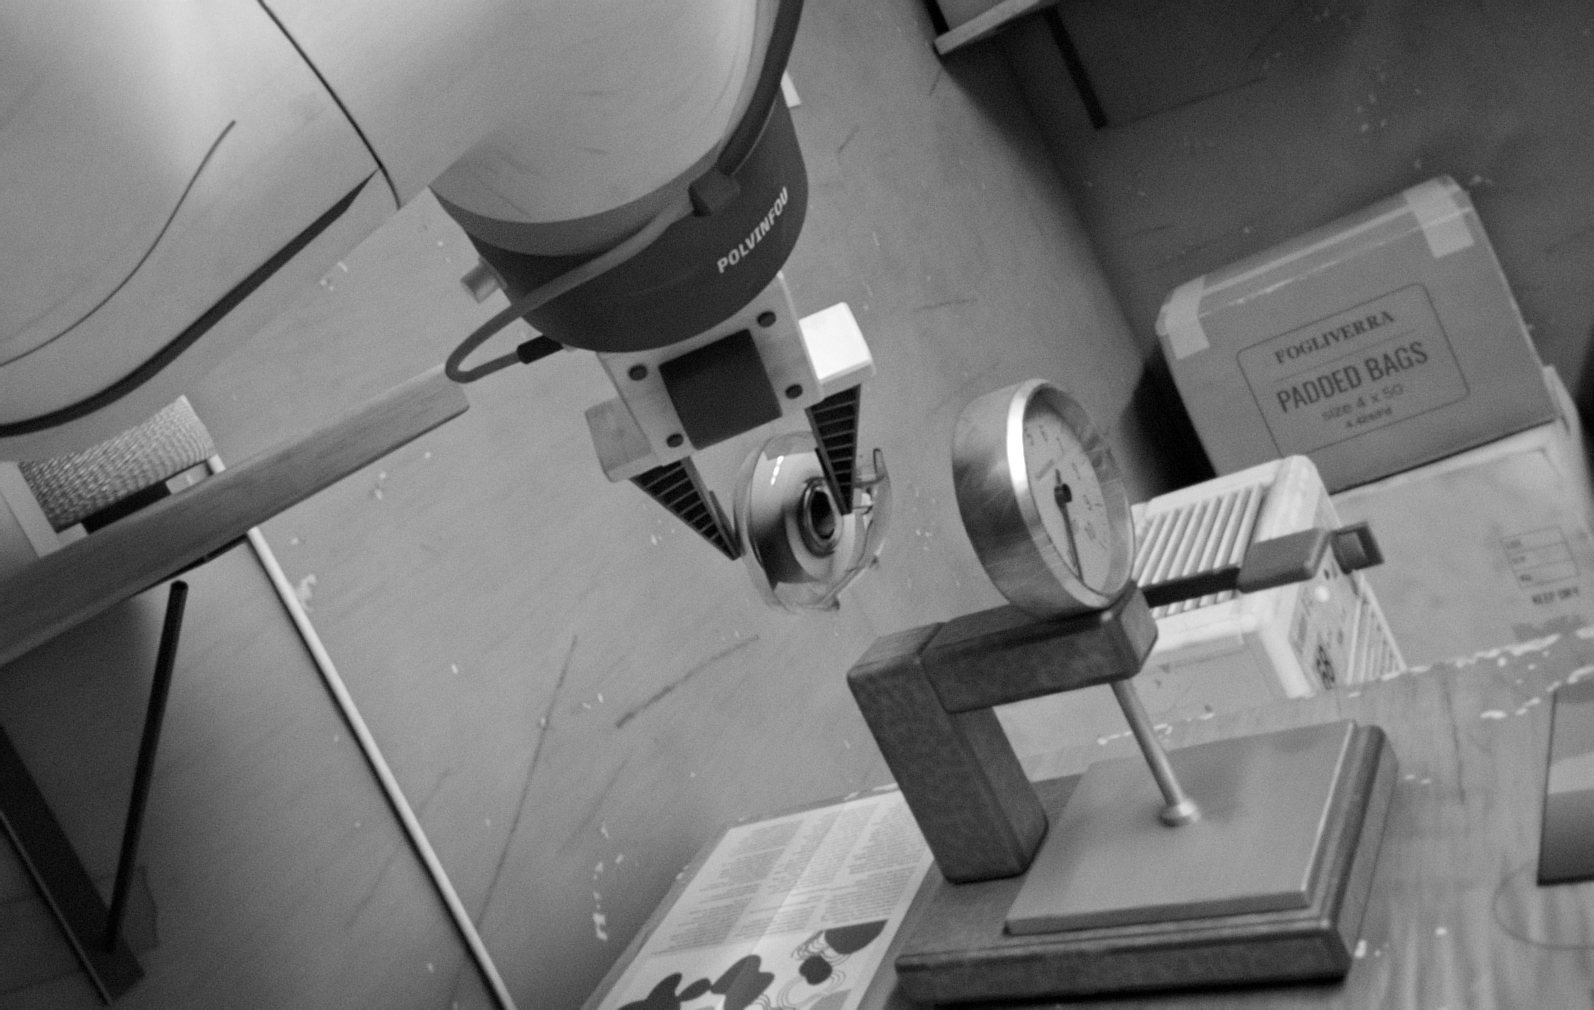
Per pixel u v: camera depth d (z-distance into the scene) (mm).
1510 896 511
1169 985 541
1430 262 1631
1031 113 2063
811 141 1434
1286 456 1750
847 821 827
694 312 412
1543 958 476
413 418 519
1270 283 1717
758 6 358
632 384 470
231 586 712
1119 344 2037
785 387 496
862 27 1645
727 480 1105
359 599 774
